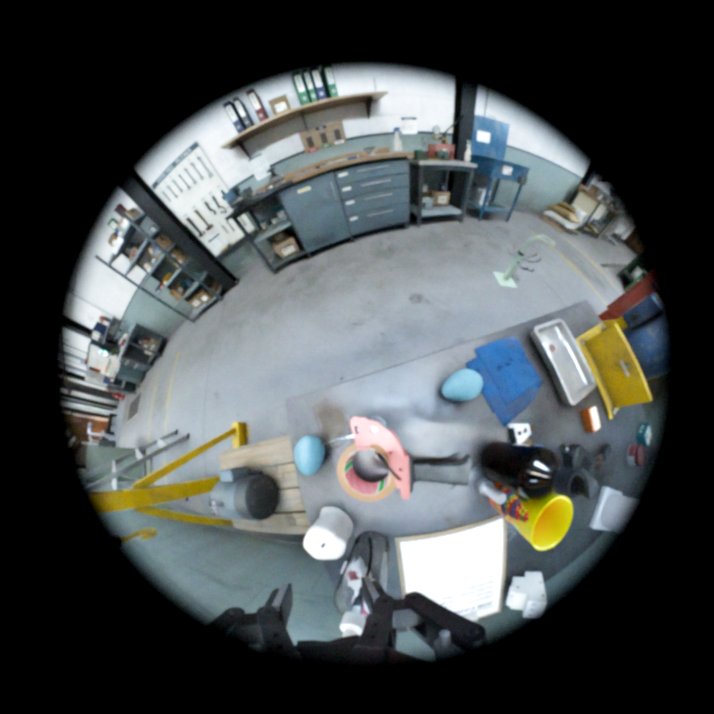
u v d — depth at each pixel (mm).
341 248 1608
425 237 1439
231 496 333
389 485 196
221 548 409
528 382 245
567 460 157
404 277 1234
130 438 1505
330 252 1617
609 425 141
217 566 271
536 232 1286
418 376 303
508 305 961
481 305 1005
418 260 1294
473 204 1400
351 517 227
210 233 1174
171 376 1572
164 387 1547
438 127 581
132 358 1530
